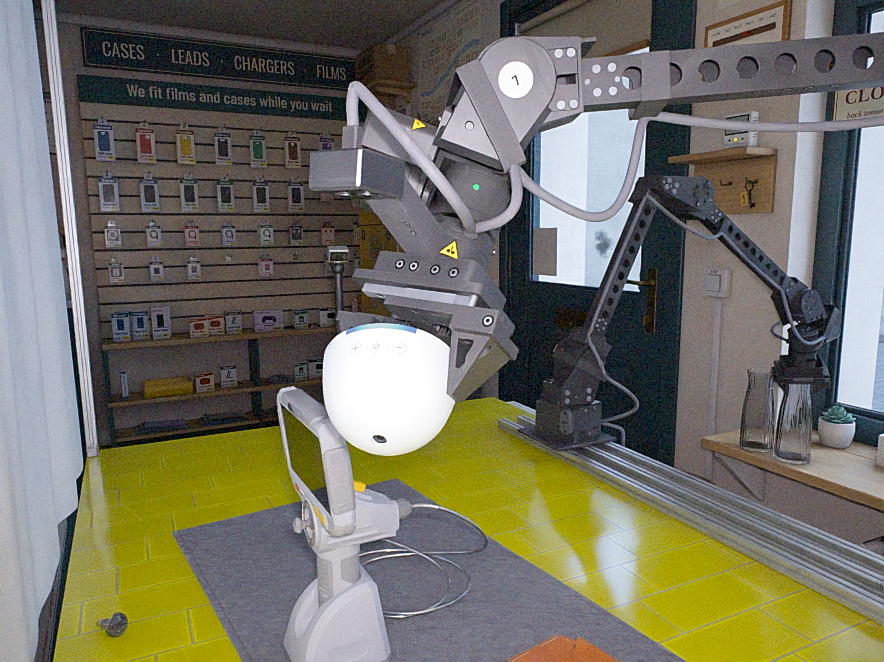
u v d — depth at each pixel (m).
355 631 0.624
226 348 4.048
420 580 0.794
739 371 1.918
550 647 0.646
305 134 4.063
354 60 4.144
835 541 0.850
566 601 0.746
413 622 0.709
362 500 0.619
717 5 1.883
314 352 4.310
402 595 0.762
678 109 2.020
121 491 1.089
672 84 0.495
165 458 1.247
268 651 0.662
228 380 3.931
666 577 0.804
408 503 0.666
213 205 3.875
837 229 1.735
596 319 1.235
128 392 3.827
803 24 1.662
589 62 0.465
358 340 0.426
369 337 0.425
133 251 3.714
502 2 2.822
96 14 3.467
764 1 1.752
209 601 0.758
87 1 3.273
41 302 0.937
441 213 0.473
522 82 0.443
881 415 1.689
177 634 0.698
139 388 3.851
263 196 3.940
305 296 4.205
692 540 0.899
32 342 0.812
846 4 1.666
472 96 0.441
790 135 1.718
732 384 1.944
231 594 0.767
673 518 0.969
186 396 3.752
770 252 1.797
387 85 3.629
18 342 0.745
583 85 0.468
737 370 1.924
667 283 2.117
